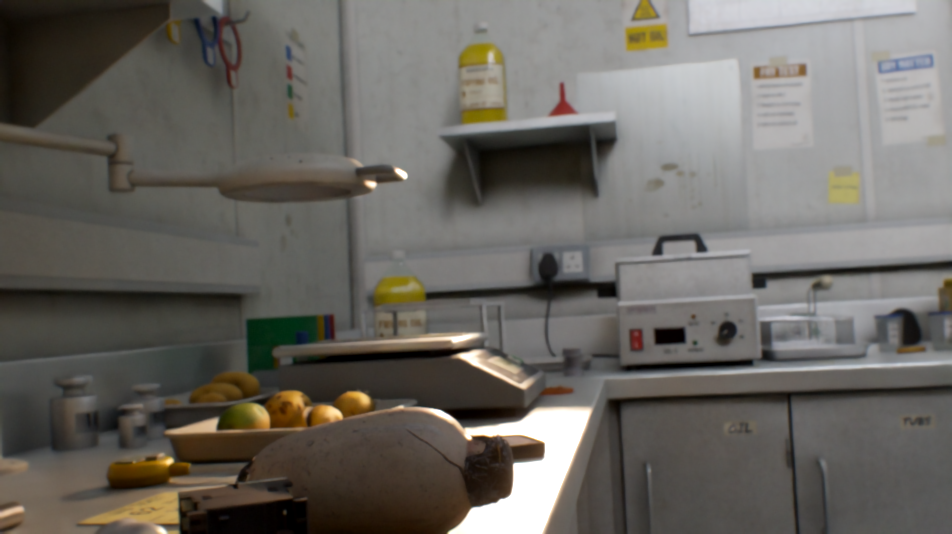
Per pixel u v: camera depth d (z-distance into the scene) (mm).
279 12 2079
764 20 2368
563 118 2188
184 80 1610
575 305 2422
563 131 2263
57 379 1091
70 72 1142
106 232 1279
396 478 523
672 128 2400
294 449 549
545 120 2195
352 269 2521
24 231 1106
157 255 1412
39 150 1201
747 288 1839
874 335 2277
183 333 1555
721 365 1838
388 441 532
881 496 1659
